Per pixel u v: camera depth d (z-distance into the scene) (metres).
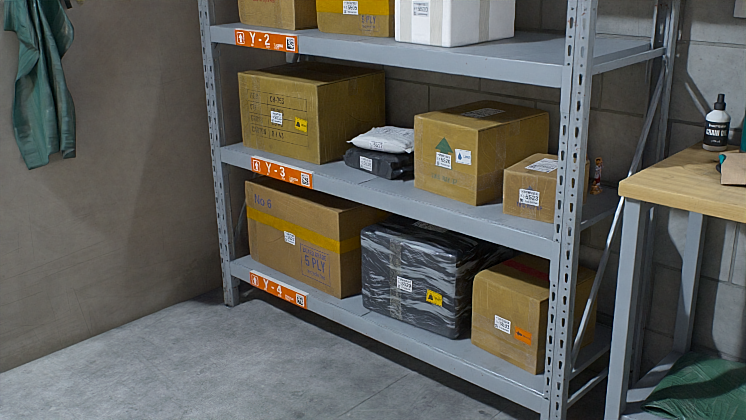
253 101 2.841
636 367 2.483
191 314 3.114
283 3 2.619
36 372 2.721
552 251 2.020
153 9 2.842
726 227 2.221
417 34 2.241
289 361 2.760
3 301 2.669
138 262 3.028
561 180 1.975
